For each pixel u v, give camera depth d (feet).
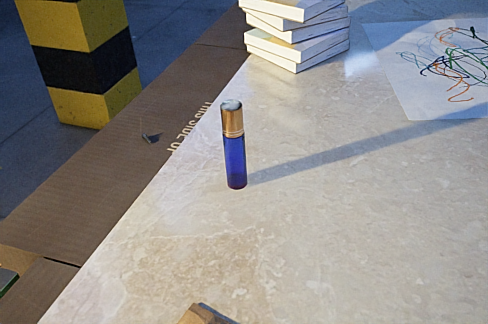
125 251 1.206
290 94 1.821
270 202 1.328
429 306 1.039
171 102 1.816
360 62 2.012
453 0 2.549
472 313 1.022
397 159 1.462
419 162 1.445
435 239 1.193
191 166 1.480
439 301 1.049
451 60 1.980
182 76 1.989
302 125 1.641
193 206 1.329
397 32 2.241
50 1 5.877
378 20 2.377
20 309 1.085
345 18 2.032
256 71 1.993
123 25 6.768
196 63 2.085
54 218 1.321
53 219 1.318
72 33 6.071
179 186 1.403
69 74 6.542
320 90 1.835
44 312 1.075
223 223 1.269
